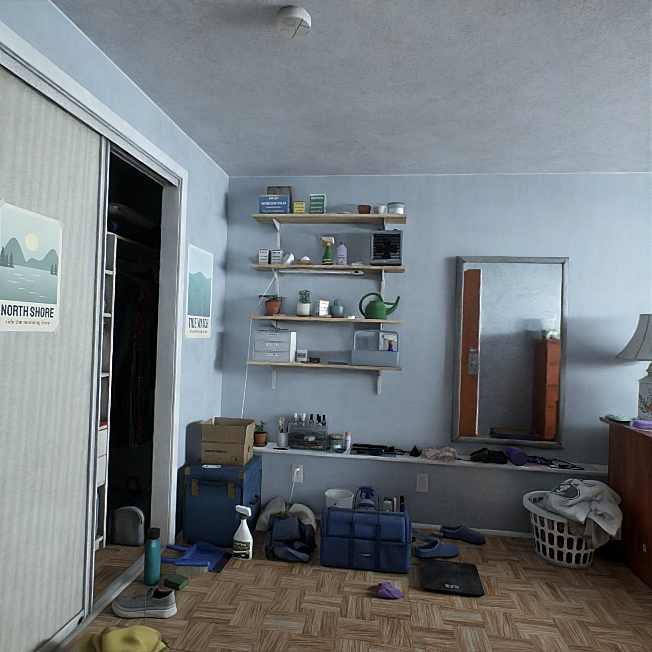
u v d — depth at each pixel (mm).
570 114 2198
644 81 1898
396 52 1759
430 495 2892
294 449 3033
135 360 2564
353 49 1749
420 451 3069
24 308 1517
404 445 3083
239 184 3256
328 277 3164
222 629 1851
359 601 2075
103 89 1833
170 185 2513
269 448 3036
